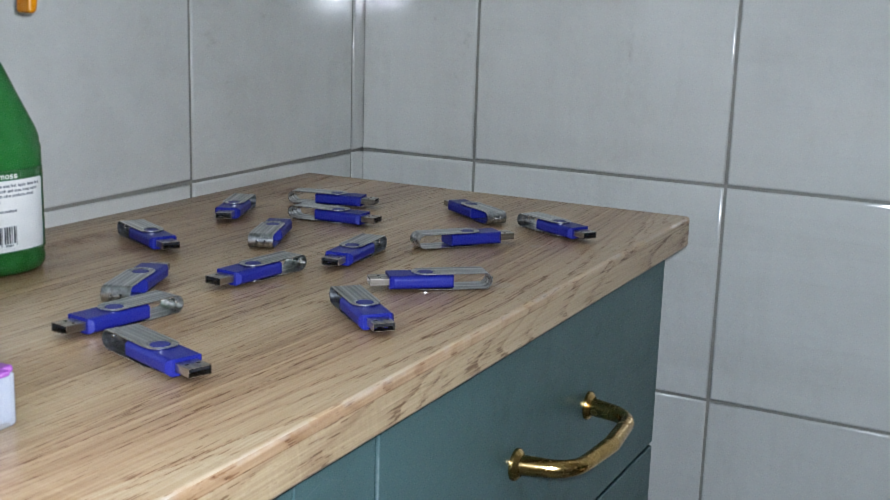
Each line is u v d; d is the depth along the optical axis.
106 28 0.885
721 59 1.045
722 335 1.090
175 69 0.959
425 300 0.687
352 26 1.190
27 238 0.714
